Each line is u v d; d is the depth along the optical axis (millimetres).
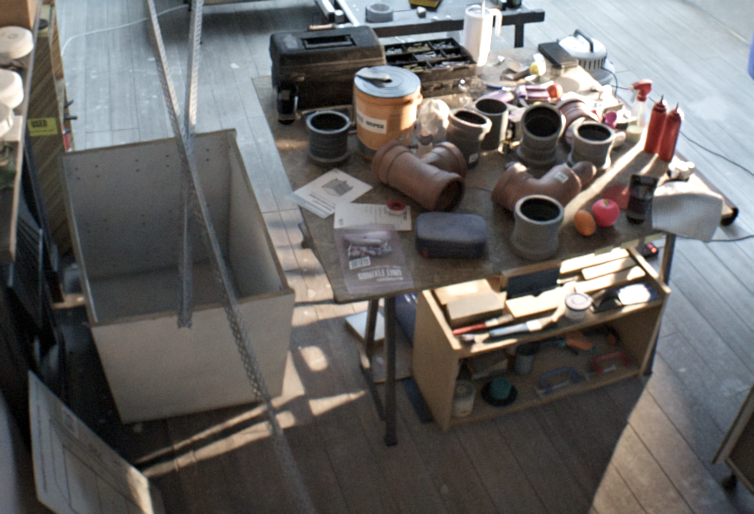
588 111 2717
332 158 2552
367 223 2307
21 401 1714
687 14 5798
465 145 2547
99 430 2308
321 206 2368
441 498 2208
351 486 2235
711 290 3136
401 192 2459
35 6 2405
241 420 2455
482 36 3093
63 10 5304
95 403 2419
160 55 2594
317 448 2375
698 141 4229
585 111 2703
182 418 2427
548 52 3310
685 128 4351
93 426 2319
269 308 2140
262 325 2191
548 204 2250
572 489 2231
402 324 2932
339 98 2895
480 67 3154
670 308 3047
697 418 2487
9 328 1717
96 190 2456
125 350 2038
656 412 2533
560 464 2335
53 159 2943
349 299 2017
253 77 3054
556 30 5442
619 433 2452
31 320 2053
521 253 2196
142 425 2367
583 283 2597
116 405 2250
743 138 4259
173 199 2622
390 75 2619
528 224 2154
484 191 2482
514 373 2675
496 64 3251
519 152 2640
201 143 2499
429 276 2115
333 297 3064
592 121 2743
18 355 1733
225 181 2660
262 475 2243
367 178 2516
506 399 2540
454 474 2300
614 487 2228
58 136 2917
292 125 2769
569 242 2263
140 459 2226
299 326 2913
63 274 2982
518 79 3150
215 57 4845
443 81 2979
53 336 2624
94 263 2691
